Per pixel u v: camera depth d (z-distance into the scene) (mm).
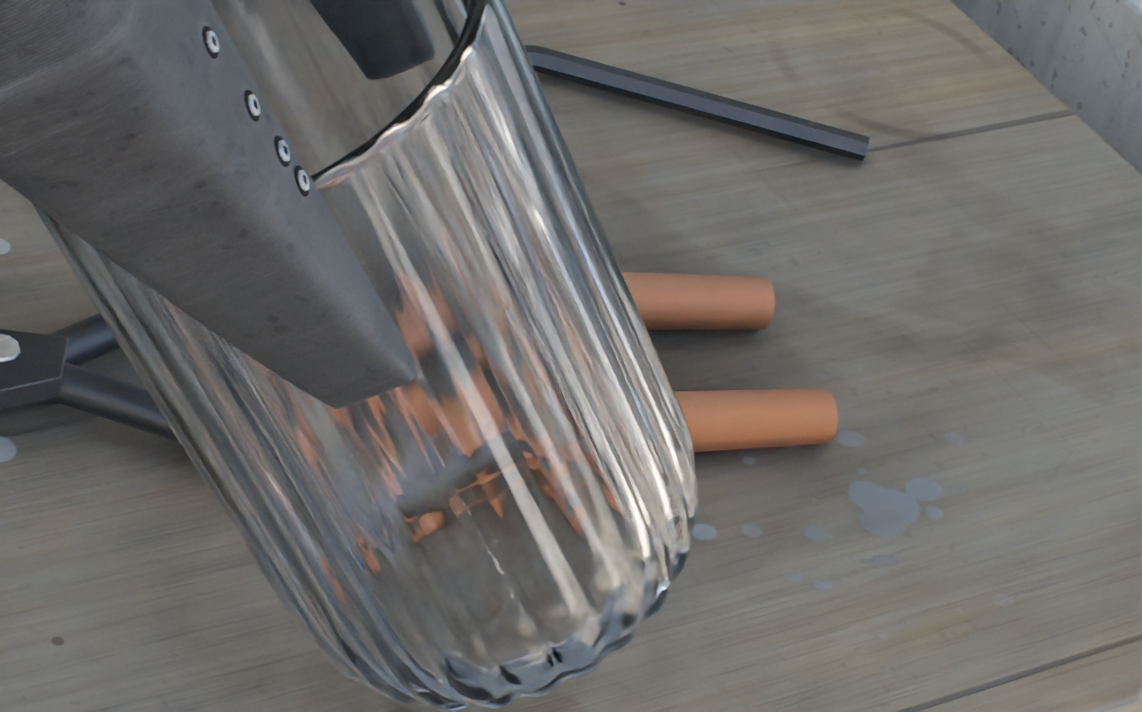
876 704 648
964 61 878
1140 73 932
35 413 660
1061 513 717
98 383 655
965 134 845
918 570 688
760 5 876
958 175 827
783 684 646
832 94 846
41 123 315
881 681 654
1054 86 965
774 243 780
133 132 318
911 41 880
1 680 594
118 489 647
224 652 615
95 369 677
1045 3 962
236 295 345
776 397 703
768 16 872
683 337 738
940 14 897
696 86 832
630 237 767
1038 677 667
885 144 831
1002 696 660
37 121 314
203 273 341
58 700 593
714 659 648
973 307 777
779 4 879
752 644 654
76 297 696
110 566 627
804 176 808
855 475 710
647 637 648
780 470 705
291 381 364
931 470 718
